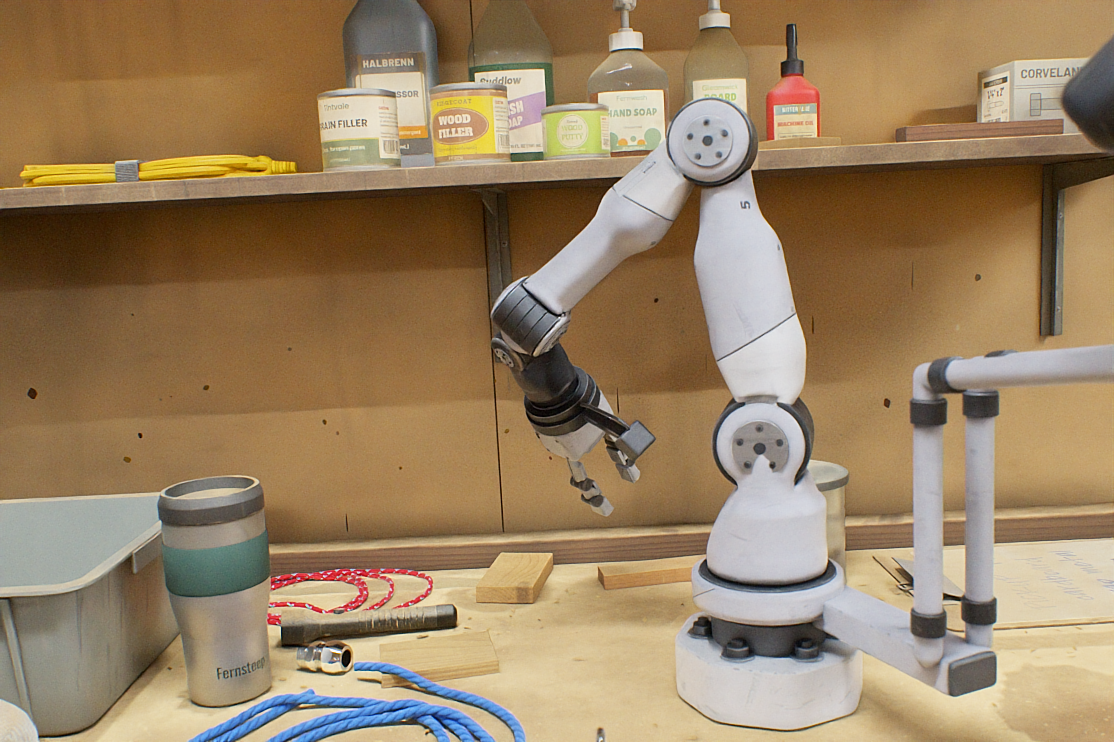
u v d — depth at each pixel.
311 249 1.200
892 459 1.234
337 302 1.209
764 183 1.188
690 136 0.783
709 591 0.823
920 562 0.688
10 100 1.177
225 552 0.862
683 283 1.205
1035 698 0.829
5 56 1.170
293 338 1.216
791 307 0.805
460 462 1.236
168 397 1.226
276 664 0.971
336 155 0.973
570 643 0.984
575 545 1.212
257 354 1.218
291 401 1.226
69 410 1.229
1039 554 1.151
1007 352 0.664
